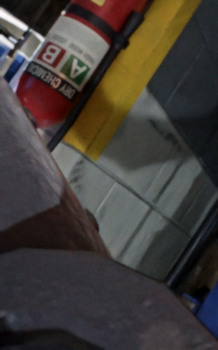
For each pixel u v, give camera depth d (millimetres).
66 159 1105
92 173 1166
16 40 1382
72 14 1023
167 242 1800
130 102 1135
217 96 1514
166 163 1461
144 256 1689
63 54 1008
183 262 1096
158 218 1613
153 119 1269
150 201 1506
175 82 1265
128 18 1038
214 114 1563
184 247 1986
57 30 1025
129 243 1529
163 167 1460
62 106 1028
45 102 1011
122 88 1098
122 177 1290
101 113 1100
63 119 1060
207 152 1672
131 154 1268
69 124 1027
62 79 1010
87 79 1041
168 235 1772
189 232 1945
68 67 1010
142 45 1110
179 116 1375
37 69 1013
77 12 1017
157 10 1121
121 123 1159
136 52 1110
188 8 1132
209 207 1984
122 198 1344
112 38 1037
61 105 1025
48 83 1005
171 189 1585
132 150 1262
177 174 1564
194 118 1459
